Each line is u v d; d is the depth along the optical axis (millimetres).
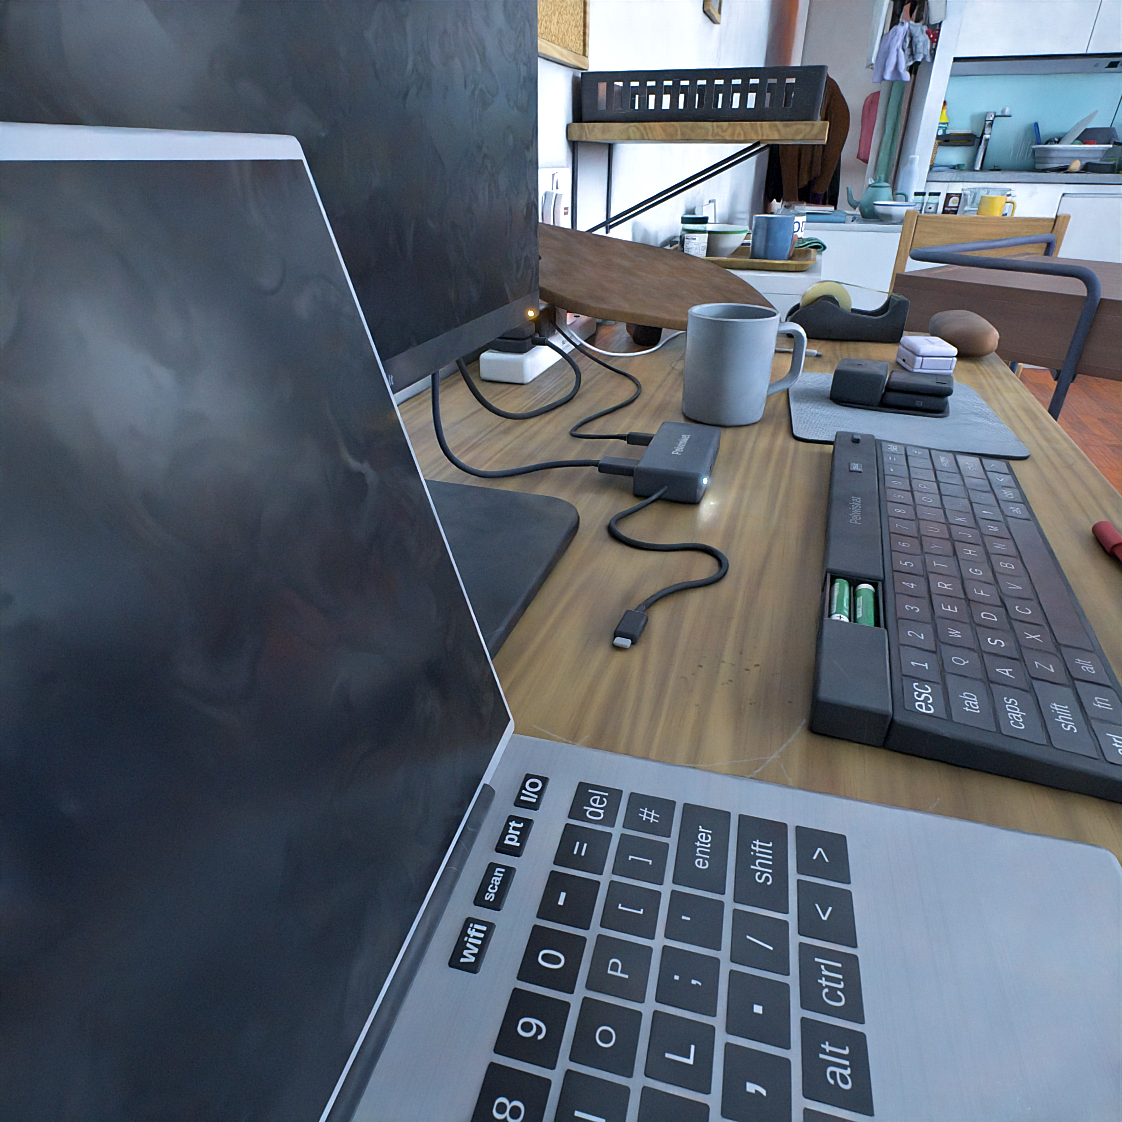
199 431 156
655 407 713
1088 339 1199
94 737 126
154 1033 130
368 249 354
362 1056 179
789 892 226
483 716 262
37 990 113
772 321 622
